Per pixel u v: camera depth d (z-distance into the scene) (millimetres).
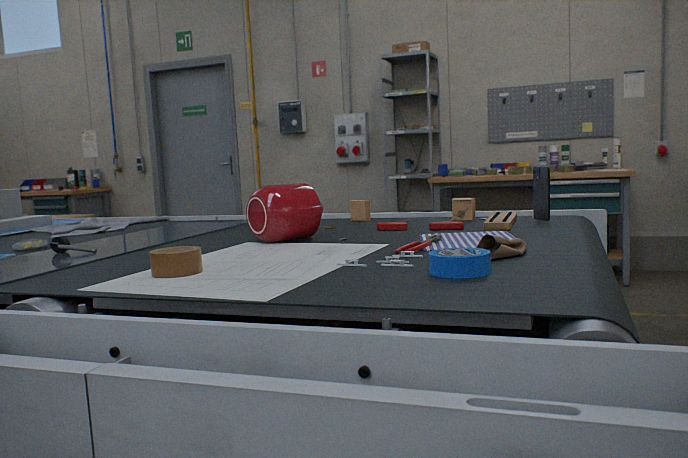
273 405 730
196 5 6082
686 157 4772
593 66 4915
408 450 677
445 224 1725
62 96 6812
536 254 1270
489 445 644
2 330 996
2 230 2231
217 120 6267
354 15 5540
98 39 6543
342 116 5617
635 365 667
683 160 4782
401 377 765
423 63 5382
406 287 1026
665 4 4685
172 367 886
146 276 1250
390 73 5496
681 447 579
